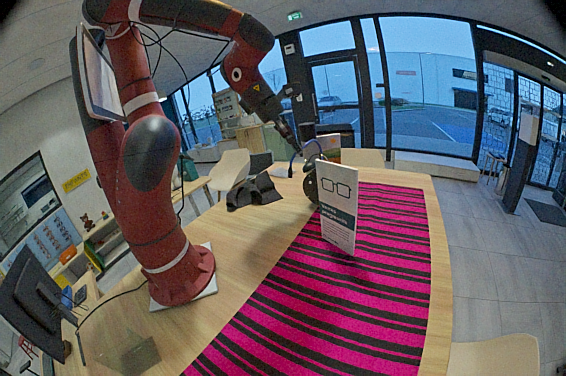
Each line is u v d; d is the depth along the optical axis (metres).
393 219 0.463
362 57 2.408
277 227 0.543
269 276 0.391
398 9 1.451
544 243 0.584
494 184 1.786
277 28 2.494
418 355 0.171
